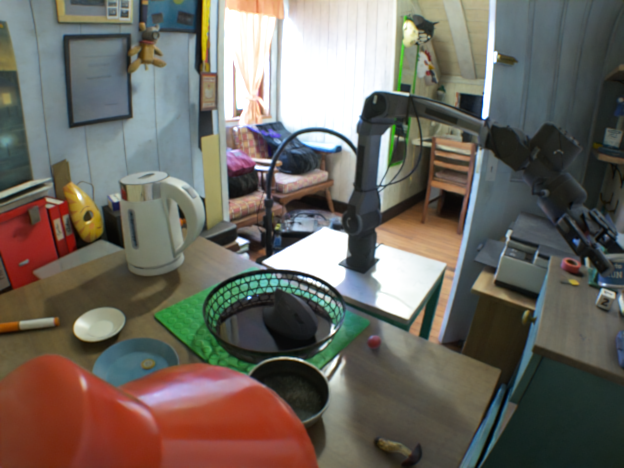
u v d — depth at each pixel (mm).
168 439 88
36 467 52
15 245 772
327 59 2943
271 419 124
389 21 2473
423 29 2547
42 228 854
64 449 56
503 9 1046
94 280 731
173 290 719
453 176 3090
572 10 1055
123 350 517
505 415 811
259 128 2965
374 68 2693
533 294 908
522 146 500
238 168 2267
